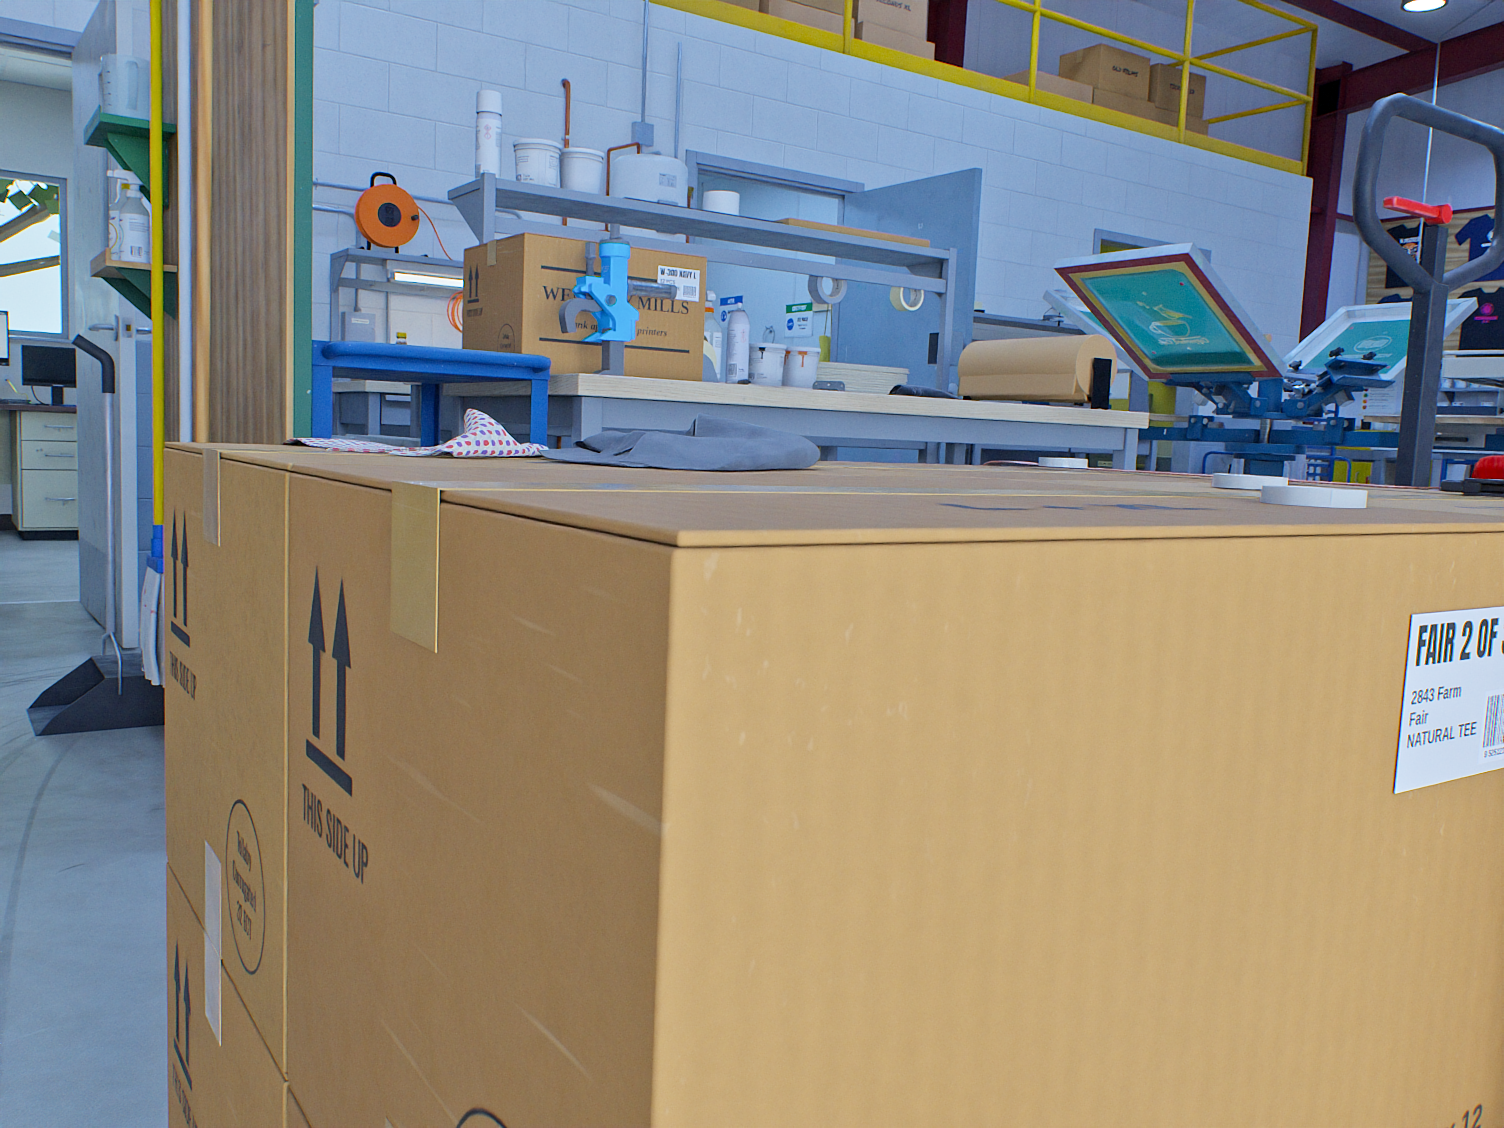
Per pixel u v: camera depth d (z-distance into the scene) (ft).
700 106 19.501
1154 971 1.317
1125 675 1.235
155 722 9.650
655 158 17.687
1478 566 1.616
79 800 7.746
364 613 1.577
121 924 5.913
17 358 23.712
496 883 1.229
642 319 9.106
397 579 1.457
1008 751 1.151
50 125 23.594
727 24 19.610
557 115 18.179
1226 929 1.383
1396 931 1.601
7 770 8.313
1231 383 13.211
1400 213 47.375
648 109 18.998
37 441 22.119
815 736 1.019
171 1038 2.950
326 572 1.722
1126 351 13.620
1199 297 12.041
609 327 8.390
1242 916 1.398
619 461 2.402
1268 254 28.151
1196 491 2.409
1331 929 1.510
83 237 14.200
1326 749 1.458
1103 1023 1.277
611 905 1.022
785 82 20.341
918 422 9.452
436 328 17.515
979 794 1.136
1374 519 1.566
